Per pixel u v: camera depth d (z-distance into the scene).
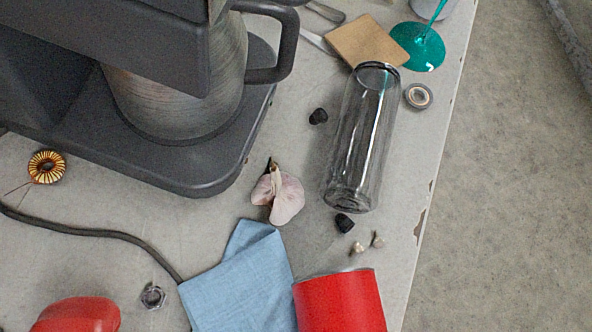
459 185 1.640
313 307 0.437
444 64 0.659
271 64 0.565
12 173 0.510
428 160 0.597
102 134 0.499
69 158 0.526
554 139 1.778
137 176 0.510
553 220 1.645
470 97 1.792
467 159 1.685
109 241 0.499
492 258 1.555
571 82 1.899
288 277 0.499
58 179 0.509
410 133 0.608
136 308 0.478
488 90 1.818
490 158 1.702
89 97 0.513
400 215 0.562
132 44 0.284
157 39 0.271
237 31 0.436
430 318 1.448
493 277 1.531
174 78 0.303
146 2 0.247
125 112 0.483
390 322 0.512
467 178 1.656
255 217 0.534
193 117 0.462
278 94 0.599
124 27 0.271
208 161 0.506
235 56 0.439
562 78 1.899
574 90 1.885
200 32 0.255
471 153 1.698
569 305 1.535
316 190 0.558
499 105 1.799
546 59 1.925
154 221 0.514
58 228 0.490
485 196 1.640
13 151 0.520
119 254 0.496
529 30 1.972
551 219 1.645
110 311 0.420
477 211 1.613
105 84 0.521
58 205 0.505
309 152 0.575
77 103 0.508
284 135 0.579
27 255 0.481
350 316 0.427
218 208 0.531
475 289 1.506
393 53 0.642
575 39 1.836
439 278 1.501
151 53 0.286
